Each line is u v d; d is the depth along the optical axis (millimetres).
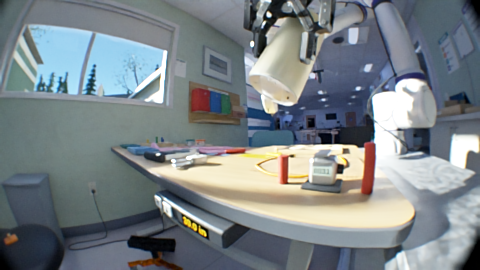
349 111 9417
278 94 195
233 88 2381
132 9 1032
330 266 533
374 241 71
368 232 78
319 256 654
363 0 401
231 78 2301
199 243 923
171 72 1491
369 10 418
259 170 333
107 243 658
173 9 1456
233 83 2387
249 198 193
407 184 165
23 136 327
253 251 831
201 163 433
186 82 1666
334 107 9949
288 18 181
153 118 1337
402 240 53
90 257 438
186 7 1519
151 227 993
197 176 307
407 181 176
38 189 301
